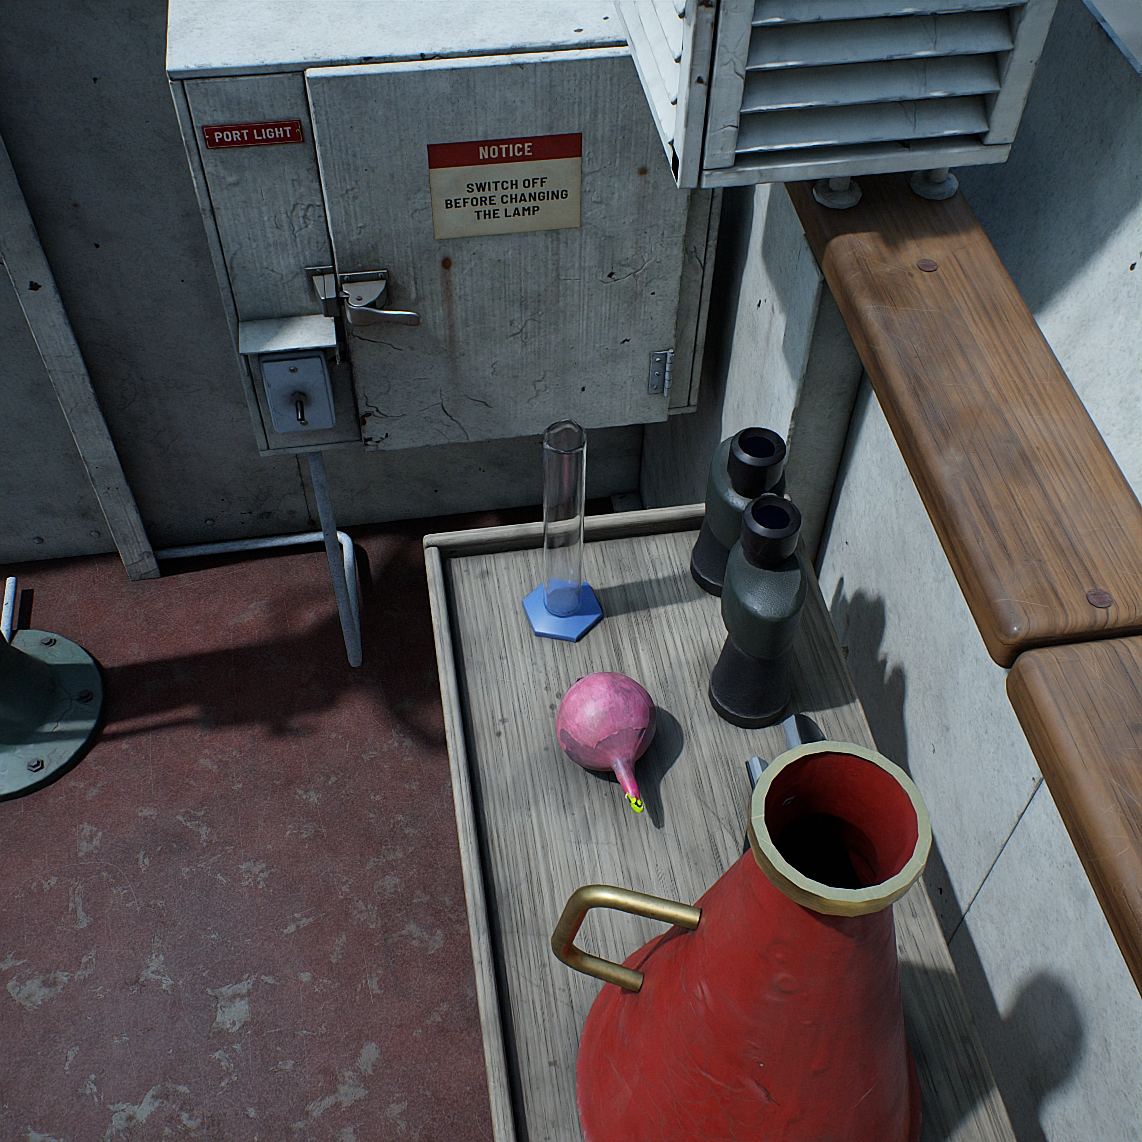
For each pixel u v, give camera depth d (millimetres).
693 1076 694
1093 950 839
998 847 964
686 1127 719
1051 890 887
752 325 1455
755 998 632
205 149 1257
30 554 2177
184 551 2162
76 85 1576
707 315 1522
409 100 1235
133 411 1977
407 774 1954
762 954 615
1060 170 1041
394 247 1358
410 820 1907
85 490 2086
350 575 2122
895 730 1151
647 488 2217
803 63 848
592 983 879
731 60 838
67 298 1804
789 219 1280
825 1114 683
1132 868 655
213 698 2030
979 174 1128
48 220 1708
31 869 1849
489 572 1094
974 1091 841
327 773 1952
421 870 1859
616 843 943
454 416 1556
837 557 1254
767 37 846
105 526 2155
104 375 1916
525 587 1085
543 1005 869
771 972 617
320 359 1426
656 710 1013
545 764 982
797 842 673
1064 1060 899
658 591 1086
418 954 1783
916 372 874
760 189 1365
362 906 1824
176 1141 1630
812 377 1120
